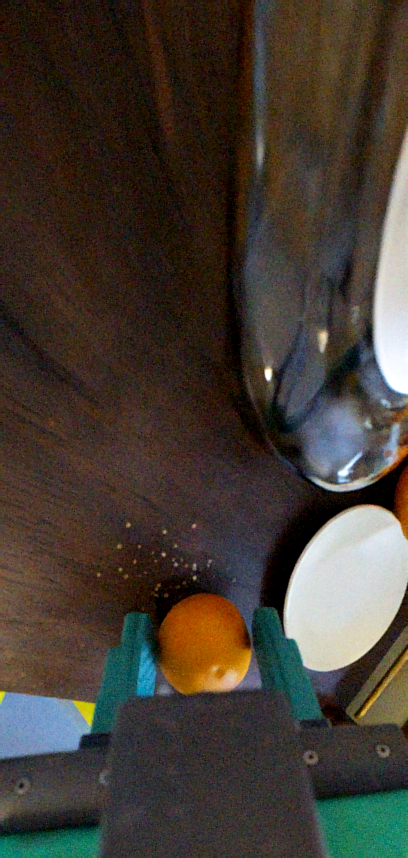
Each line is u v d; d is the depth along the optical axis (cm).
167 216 5.9
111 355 6.9
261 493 11.5
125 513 10.2
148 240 6.0
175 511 10.8
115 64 5.2
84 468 8.6
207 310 6.9
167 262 6.2
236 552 13.0
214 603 11.2
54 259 5.8
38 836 5.3
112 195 5.6
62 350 6.5
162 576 12.5
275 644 10.5
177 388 7.9
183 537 11.7
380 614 18.2
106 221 5.7
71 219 5.6
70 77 5.1
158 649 12.2
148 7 5.2
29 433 7.4
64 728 69.1
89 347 6.6
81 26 5.1
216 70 5.5
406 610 20.6
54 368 6.7
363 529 13.5
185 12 5.3
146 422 8.3
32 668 12.8
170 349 7.2
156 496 10.2
